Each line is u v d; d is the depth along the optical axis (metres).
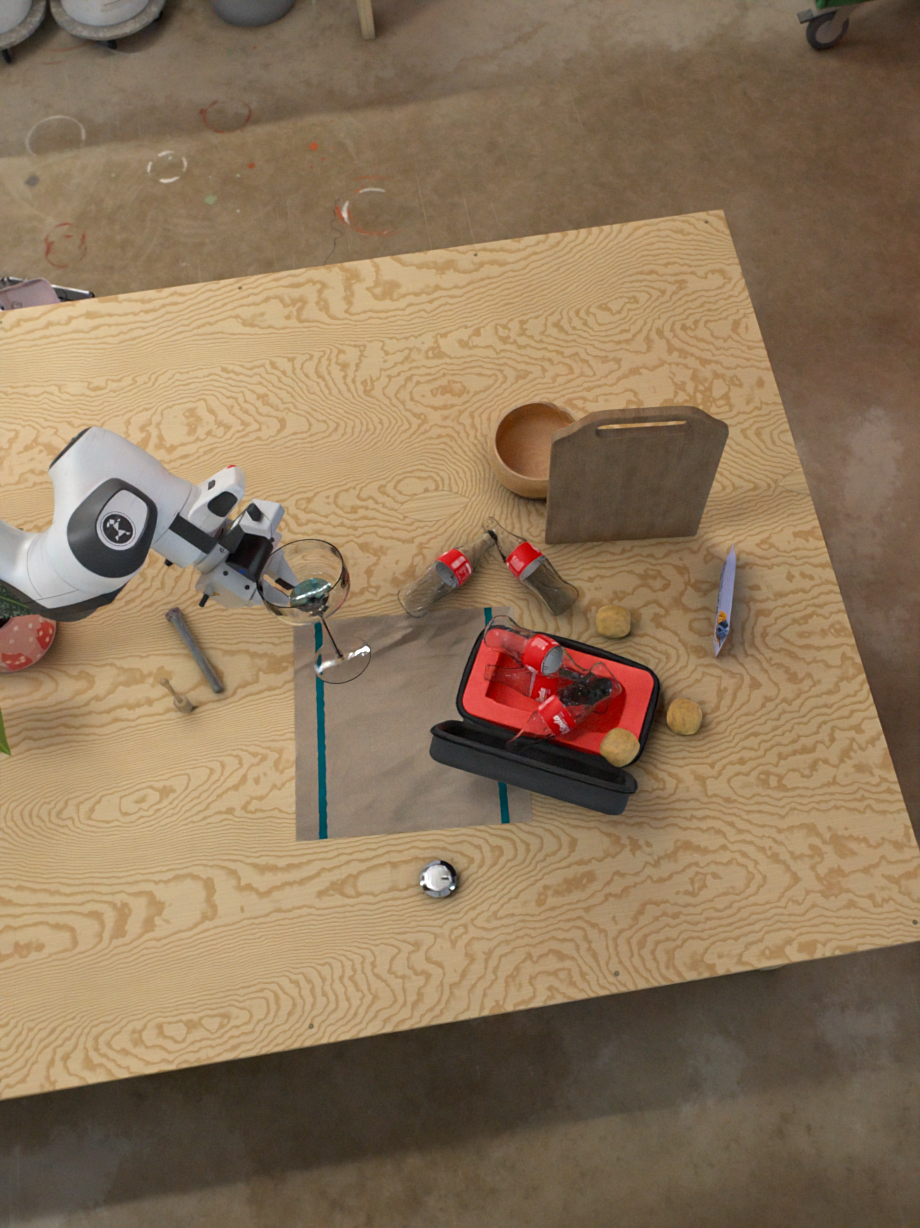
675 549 1.623
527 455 1.674
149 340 1.776
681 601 1.592
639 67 3.206
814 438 2.739
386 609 1.596
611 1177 2.141
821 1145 2.155
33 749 1.527
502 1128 2.176
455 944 1.422
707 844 1.463
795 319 2.872
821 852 1.457
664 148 3.092
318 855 1.467
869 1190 2.125
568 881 1.448
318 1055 2.232
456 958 1.415
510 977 1.405
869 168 3.053
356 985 1.405
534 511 1.650
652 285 1.799
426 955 1.417
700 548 1.623
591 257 1.822
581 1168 2.148
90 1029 1.391
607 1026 2.242
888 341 2.842
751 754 1.507
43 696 1.555
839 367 2.815
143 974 1.414
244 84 3.207
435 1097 2.199
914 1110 2.176
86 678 1.564
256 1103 2.201
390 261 1.826
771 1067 2.209
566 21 3.279
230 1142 2.175
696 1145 2.159
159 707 1.547
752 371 1.735
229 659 1.571
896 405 2.771
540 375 1.739
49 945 1.430
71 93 3.206
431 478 1.674
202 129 3.146
